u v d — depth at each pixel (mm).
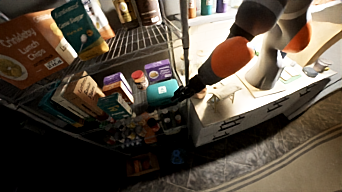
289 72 706
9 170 506
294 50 410
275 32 442
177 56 891
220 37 833
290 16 297
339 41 600
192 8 491
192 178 1127
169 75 822
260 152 1132
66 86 523
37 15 264
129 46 741
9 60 286
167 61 752
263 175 972
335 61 639
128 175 1010
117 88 591
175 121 956
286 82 669
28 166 835
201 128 709
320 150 925
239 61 304
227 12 541
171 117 1057
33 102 1375
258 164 1059
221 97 532
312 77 651
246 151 1181
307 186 782
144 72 950
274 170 967
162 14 591
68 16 269
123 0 399
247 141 1249
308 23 306
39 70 358
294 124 1207
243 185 969
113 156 1441
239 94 701
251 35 314
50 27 315
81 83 528
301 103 1011
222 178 1065
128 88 743
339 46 605
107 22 461
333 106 1185
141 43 746
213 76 362
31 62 323
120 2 401
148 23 489
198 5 626
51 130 1963
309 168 861
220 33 805
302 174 850
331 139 958
